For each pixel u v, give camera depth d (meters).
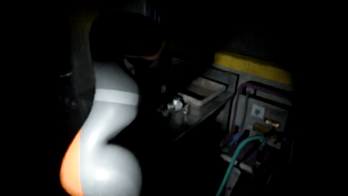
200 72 1.942
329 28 2.689
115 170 0.702
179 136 1.394
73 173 0.717
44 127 2.291
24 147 2.591
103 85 0.746
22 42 1.956
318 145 1.678
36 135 2.501
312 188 1.813
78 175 0.709
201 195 2.146
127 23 0.754
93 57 0.777
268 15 3.184
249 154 1.674
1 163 2.388
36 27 1.746
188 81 1.919
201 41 2.132
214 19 2.882
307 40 2.265
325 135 1.629
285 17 3.112
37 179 2.237
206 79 1.836
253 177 1.451
